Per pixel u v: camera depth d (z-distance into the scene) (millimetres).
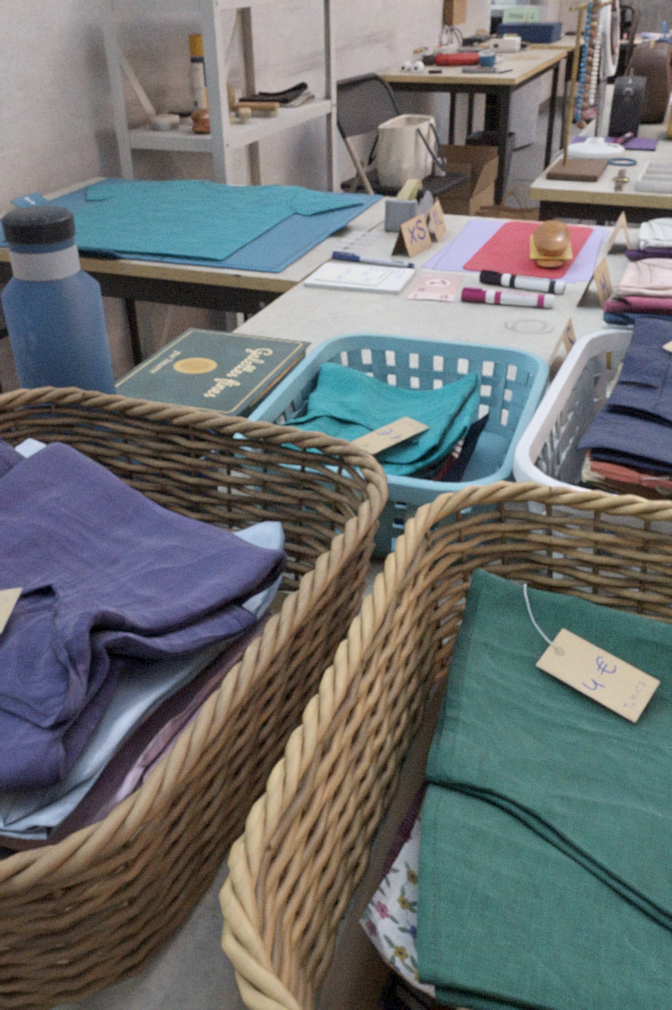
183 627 505
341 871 460
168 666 511
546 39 4818
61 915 374
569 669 539
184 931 468
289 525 681
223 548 562
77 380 780
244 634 609
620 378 775
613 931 401
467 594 621
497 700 516
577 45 1903
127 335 2563
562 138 4774
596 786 470
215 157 2180
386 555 742
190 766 392
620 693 526
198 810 430
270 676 466
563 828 441
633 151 2238
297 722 559
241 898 343
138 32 2364
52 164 2149
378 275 1389
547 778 469
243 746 471
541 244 1405
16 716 460
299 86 2671
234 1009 433
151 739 504
